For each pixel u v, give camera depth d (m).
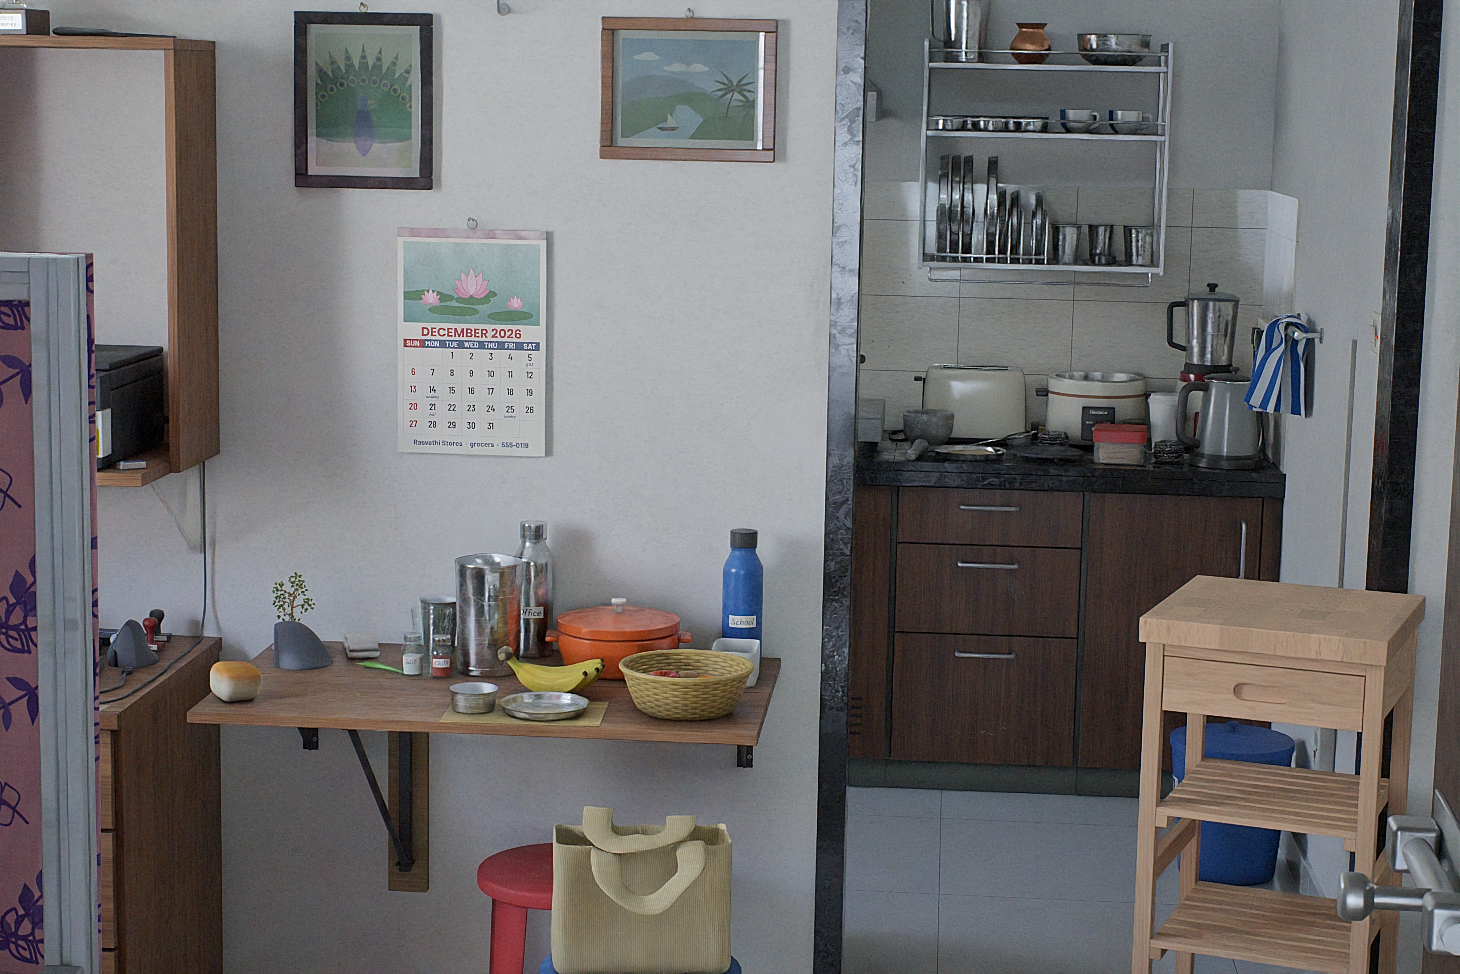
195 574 4.594
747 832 4.579
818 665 4.523
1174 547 6.318
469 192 4.449
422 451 4.513
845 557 4.481
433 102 4.431
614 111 4.400
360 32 4.416
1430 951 0.897
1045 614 6.370
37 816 2.424
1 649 2.408
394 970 4.674
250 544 4.577
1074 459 6.419
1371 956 4.509
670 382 4.469
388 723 4.032
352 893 4.659
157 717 4.252
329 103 4.439
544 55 4.403
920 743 6.446
